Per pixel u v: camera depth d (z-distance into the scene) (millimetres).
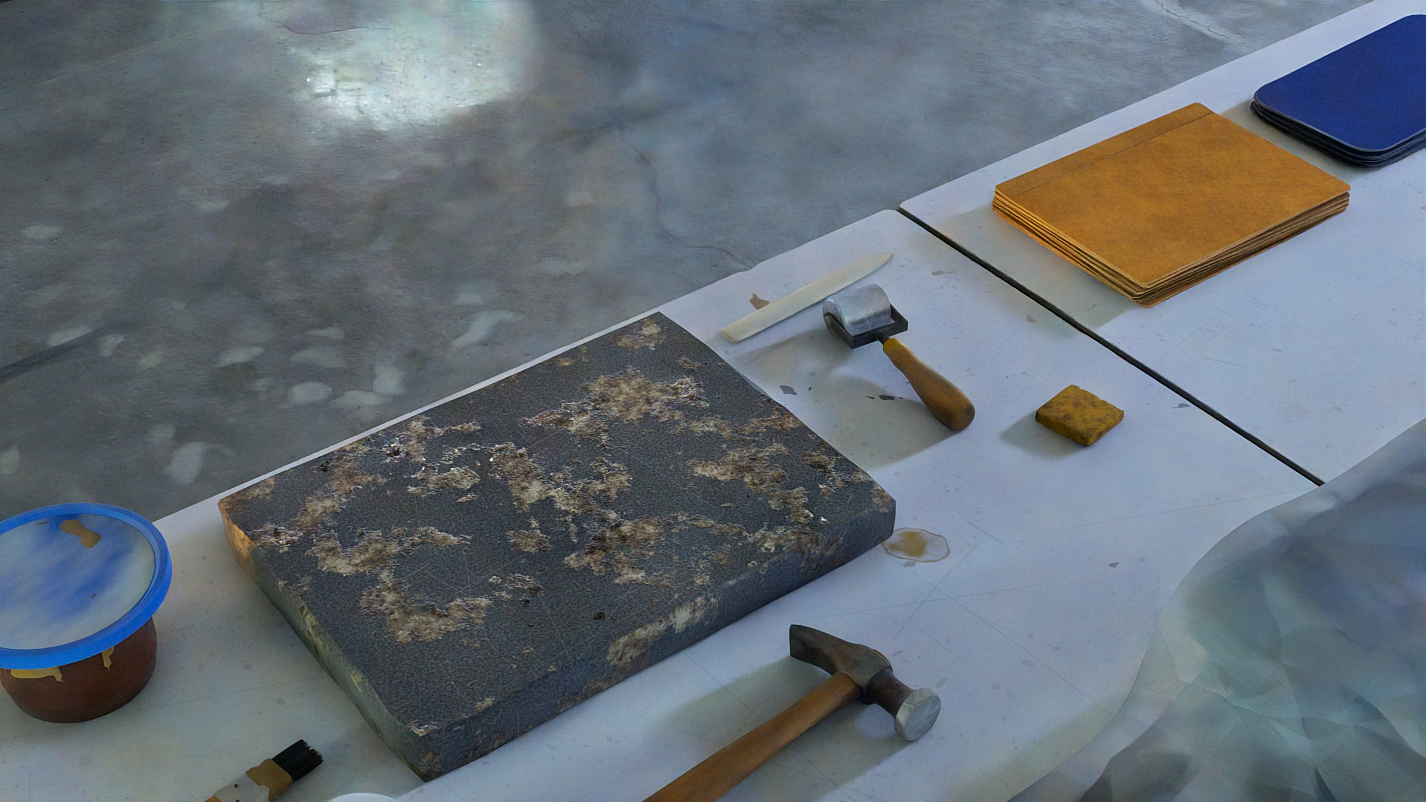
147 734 1291
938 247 1735
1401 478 1332
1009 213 1758
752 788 1247
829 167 3307
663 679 1324
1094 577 1397
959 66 3581
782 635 1355
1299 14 3724
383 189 3271
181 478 2685
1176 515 1448
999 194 1757
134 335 2952
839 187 3257
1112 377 1582
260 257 3115
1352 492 1322
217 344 2931
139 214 3220
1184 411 1546
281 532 1387
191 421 2785
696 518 1392
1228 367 1590
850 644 1308
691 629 1337
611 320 2965
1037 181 1769
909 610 1373
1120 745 1236
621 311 2984
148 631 1309
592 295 3018
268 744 1282
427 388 2838
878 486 1417
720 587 1338
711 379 1521
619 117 3451
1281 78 1924
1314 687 1181
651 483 1423
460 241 3143
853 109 3461
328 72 3596
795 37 3679
